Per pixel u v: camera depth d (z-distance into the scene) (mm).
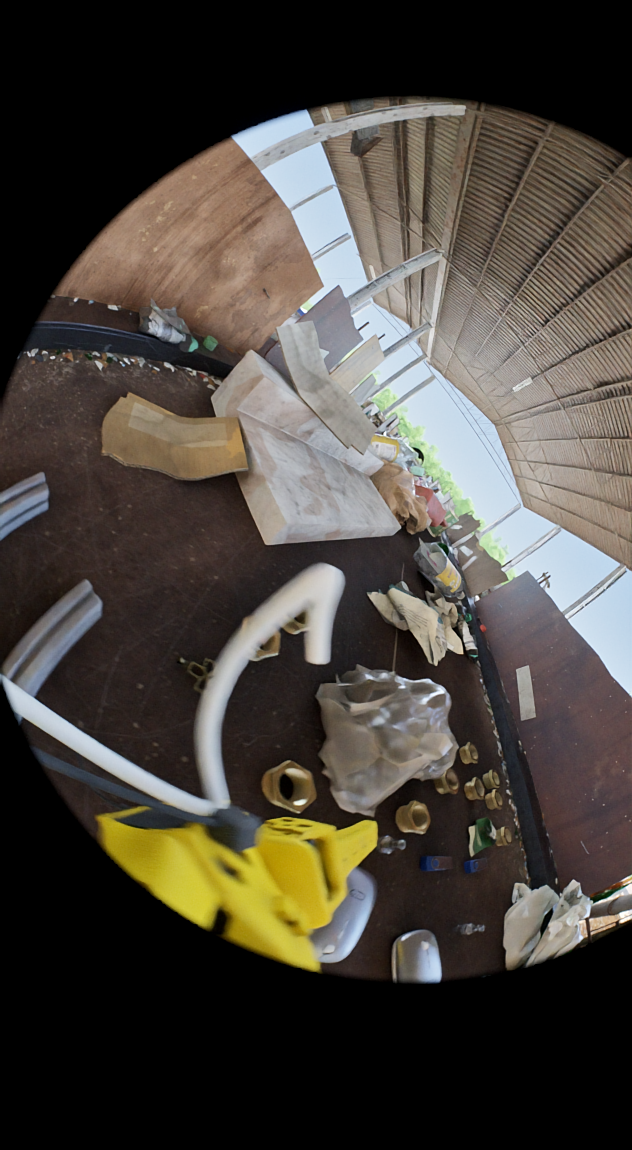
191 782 72
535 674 735
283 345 321
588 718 492
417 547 1055
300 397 388
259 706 160
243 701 150
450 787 238
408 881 102
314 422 452
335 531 425
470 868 142
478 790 285
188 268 153
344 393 507
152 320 140
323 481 457
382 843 120
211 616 171
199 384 299
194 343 225
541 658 773
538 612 964
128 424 143
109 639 78
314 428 468
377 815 159
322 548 408
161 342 184
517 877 157
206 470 227
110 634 81
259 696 166
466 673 634
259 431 334
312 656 52
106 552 99
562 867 176
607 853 145
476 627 959
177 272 142
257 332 452
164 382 216
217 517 235
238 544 246
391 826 156
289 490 327
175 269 133
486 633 1056
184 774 72
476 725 473
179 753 80
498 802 291
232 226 135
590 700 531
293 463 384
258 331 451
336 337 741
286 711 178
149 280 107
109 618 85
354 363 1031
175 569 158
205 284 214
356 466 732
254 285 308
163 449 187
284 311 453
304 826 55
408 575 725
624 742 363
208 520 220
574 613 10469
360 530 524
